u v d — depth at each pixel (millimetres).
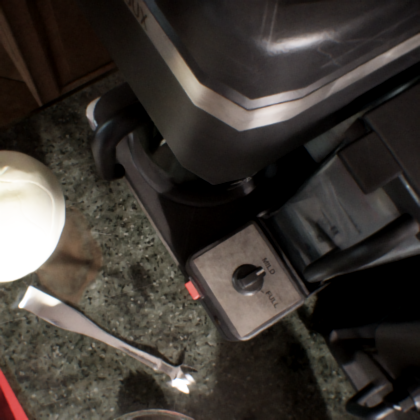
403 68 244
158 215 456
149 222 491
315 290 439
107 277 477
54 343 461
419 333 305
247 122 192
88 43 1181
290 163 474
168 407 455
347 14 149
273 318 408
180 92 210
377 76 226
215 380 463
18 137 501
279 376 467
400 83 278
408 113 239
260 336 474
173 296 477
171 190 457
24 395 450
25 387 451
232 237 420
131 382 458
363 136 236
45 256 428
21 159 413
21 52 1066
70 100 513
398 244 247
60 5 1005
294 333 476
